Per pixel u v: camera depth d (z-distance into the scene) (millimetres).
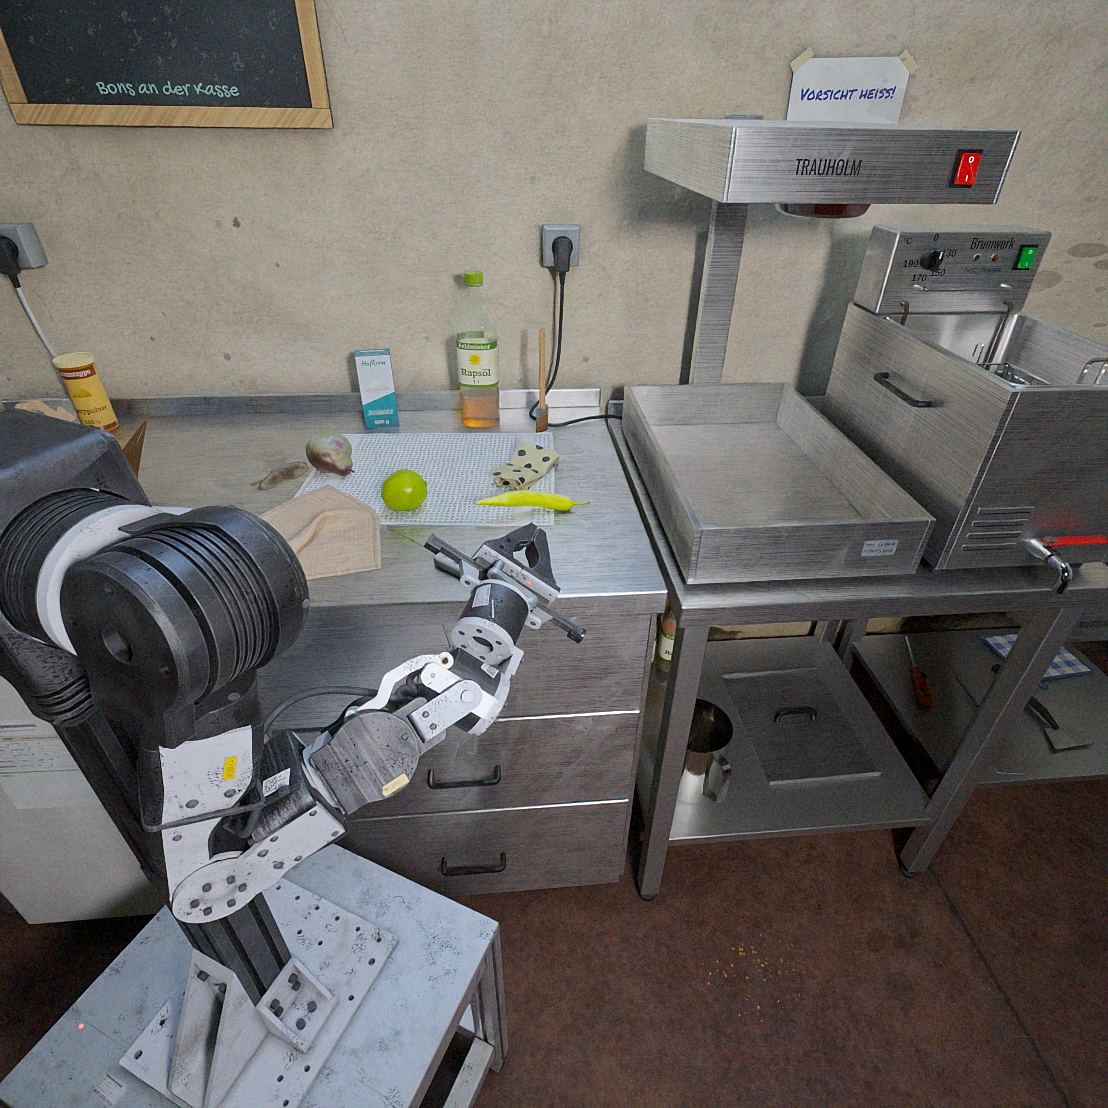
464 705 500
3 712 941
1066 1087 1147
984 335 1097
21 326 1248
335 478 1118
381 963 855
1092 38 1145
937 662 1755
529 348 1362
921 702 1612
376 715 482
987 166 736
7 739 970
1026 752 1513
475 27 1058
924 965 1308
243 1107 731
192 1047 749
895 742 1768
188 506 1039
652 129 1027
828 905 1403
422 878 1252
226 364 1325
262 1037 780
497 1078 1146
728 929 1359
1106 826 1569
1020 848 1518
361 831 1150
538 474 1116
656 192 1218
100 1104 739
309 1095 749
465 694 497
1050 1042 1202
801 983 1277
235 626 356
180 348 1299
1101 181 1279
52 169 1114
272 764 488
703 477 1167
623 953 1318
